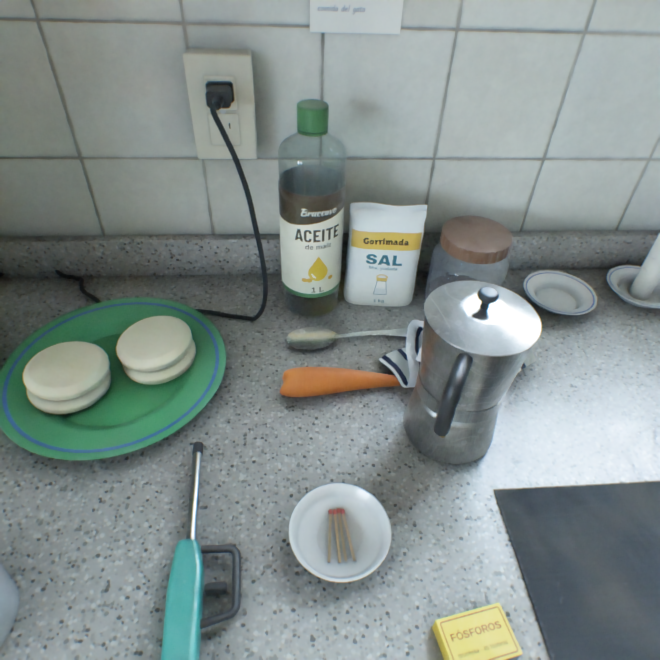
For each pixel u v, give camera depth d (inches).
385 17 21.90
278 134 25.06
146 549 17.82
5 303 27.09
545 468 20.84
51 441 20.12
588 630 16.32
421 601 16.90
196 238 28.07
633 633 16.30
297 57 22.81
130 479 19.78
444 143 26.02
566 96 24.89
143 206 27.09
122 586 16.90
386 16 21.88
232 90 22.12
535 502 19.56
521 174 27.53
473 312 17.36
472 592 17.17
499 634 15.68
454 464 20.82
